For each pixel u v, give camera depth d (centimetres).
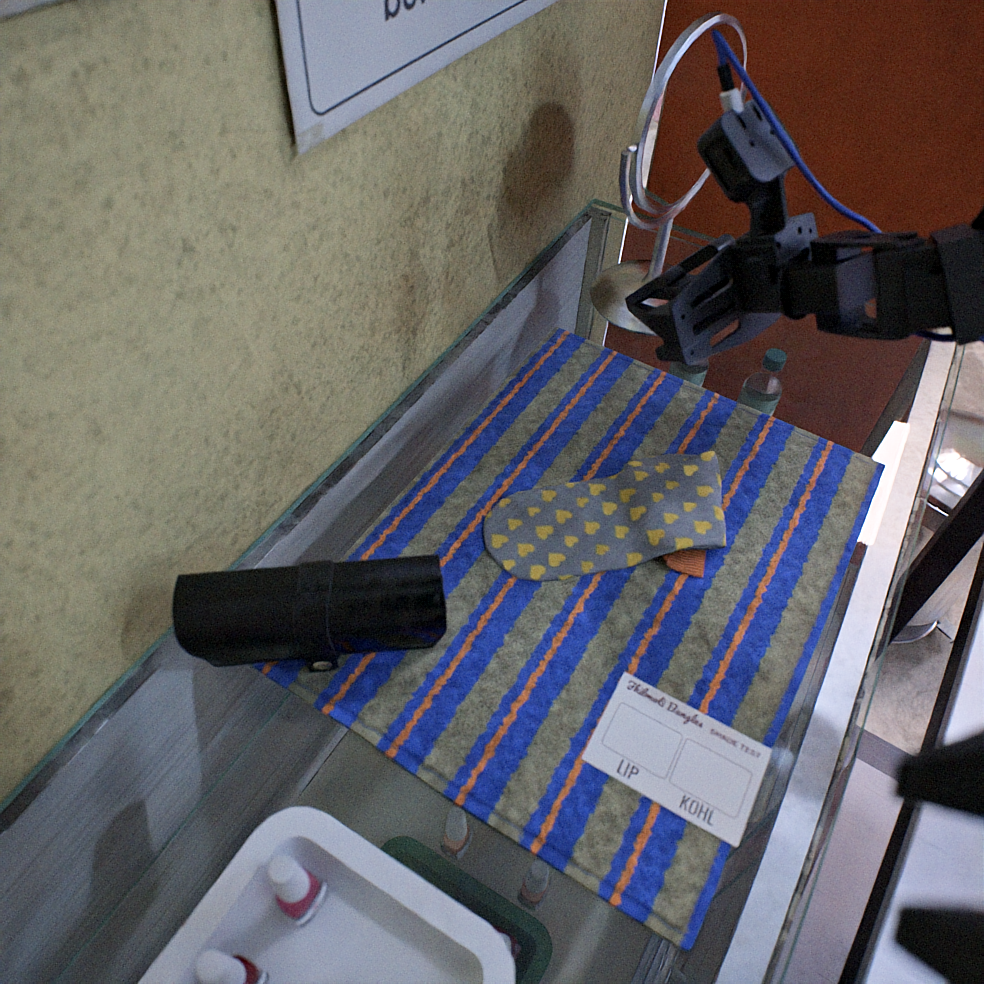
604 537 59.5
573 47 72.1
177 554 51.9
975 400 213.9
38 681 45.1
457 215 66.2
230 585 46.8
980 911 11.5
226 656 48.1
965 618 64.4
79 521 43.0
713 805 46.8
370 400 66.1
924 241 40.4
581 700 51.1
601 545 59.0
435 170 60.2
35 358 36.2
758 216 45.9
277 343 51.8
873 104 83.1
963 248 38.3
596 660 53.0
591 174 90.1
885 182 88.1
